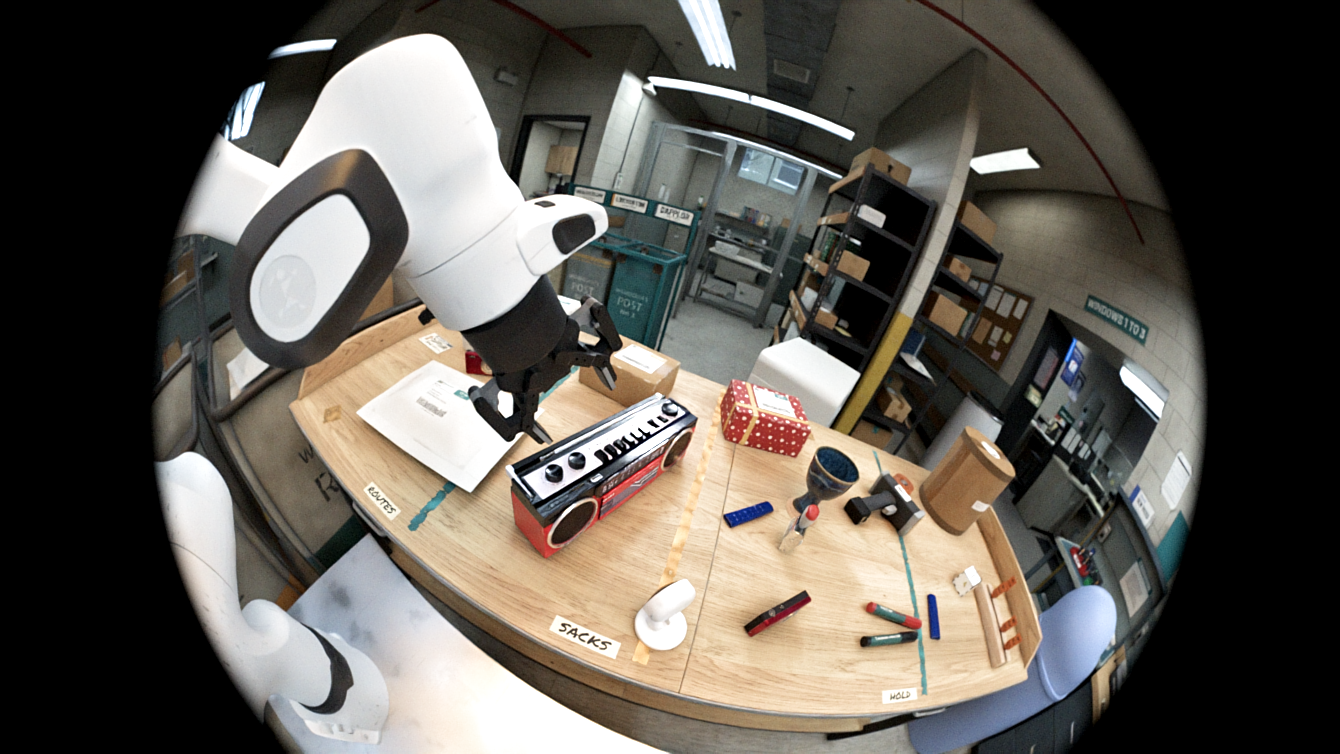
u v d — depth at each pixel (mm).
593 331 2348
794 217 3765
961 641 377
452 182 108
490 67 1867
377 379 550
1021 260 1919
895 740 650
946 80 1046
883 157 1529
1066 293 1291
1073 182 828
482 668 302
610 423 525
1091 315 994
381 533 383
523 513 388
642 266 2042
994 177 2018
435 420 464
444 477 448
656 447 519
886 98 2014
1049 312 1537
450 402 503
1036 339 1696
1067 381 2977
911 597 478
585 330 2361
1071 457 2075
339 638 198
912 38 895
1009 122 998
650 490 577
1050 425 2961
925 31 730
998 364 2210
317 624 189
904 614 424
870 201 2149
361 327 601
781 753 672
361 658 195
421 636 294
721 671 333
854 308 2447
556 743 247
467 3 940
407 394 473
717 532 538
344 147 56
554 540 398
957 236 1598
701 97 4155
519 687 301
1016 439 2145
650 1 1483
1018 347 1946
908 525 602
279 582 309
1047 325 1592
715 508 582
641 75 2633
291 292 62
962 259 3085
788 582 479
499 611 319
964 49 638
